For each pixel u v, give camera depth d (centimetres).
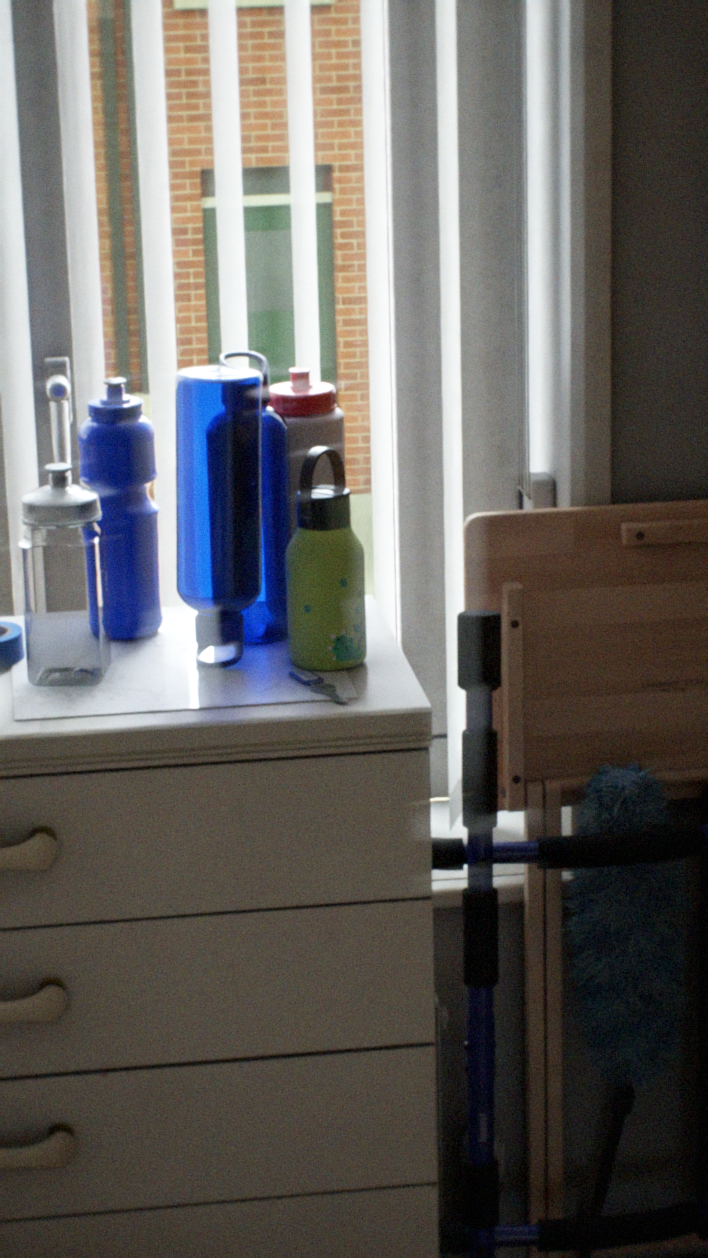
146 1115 245.7
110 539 256.8
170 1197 248.3
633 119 274.4
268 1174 249.0
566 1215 308.1
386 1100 248.6
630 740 289.7
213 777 237.7
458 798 306.0
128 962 241.4
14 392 285.9
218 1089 246.0
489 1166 278.0
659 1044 290.6
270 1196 249.7
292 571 247.3
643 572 284.7
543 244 289.2
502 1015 300.1
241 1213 249.8
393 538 300.9
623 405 282.6
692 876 298.5
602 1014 289.4
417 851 242.2
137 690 244.7
